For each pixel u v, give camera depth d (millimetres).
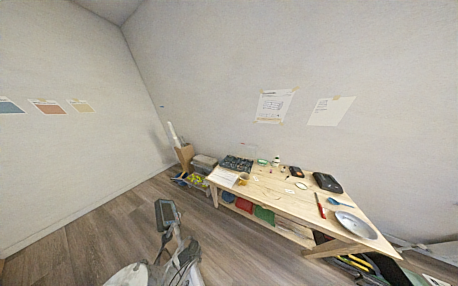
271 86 582
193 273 523
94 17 743
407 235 674
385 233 740
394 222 668
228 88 706
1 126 572
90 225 863
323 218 418
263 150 851
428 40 321
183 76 827
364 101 450
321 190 568
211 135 1060
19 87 587
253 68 576
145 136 1267
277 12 430
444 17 294
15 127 605
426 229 604
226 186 602
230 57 600
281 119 652
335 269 616
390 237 723
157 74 952
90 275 600
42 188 734
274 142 764
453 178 449
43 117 671
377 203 654
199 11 552
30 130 645
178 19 621
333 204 484
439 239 600
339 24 378
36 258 671
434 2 290
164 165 1639
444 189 480
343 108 492
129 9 713
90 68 783
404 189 551
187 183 1207
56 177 774
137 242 749
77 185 877
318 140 618
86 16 714
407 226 644
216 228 834
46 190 750
